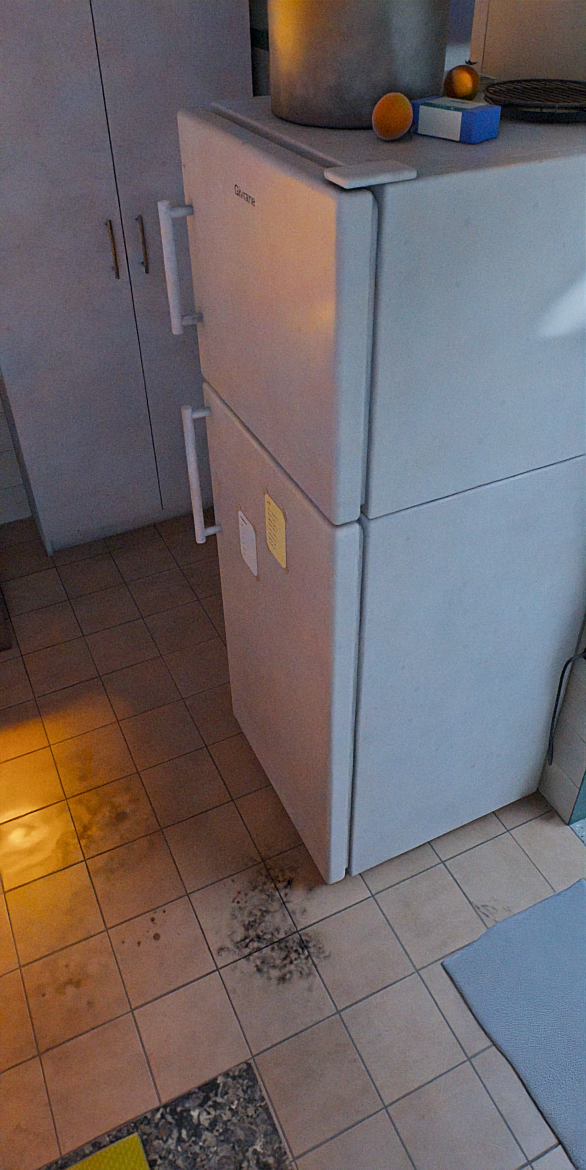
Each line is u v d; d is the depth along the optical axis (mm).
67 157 2281
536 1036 1730
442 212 1058
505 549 1516
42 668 2585
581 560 1645
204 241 1457
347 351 1116
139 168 2378
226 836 2114
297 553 1480
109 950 1891
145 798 2206
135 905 1974
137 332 2664
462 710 1770
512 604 1627
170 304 1548
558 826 2122
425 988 1814
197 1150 808
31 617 2768
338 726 1603
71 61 2157
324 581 1397
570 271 1207
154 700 2475
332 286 1066
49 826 2145
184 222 2522
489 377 1256
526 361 1271
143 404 2811
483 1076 1678
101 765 2292
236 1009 1786
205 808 2180
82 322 2560
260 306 1307
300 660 1644
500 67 1580
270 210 1171
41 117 2199
